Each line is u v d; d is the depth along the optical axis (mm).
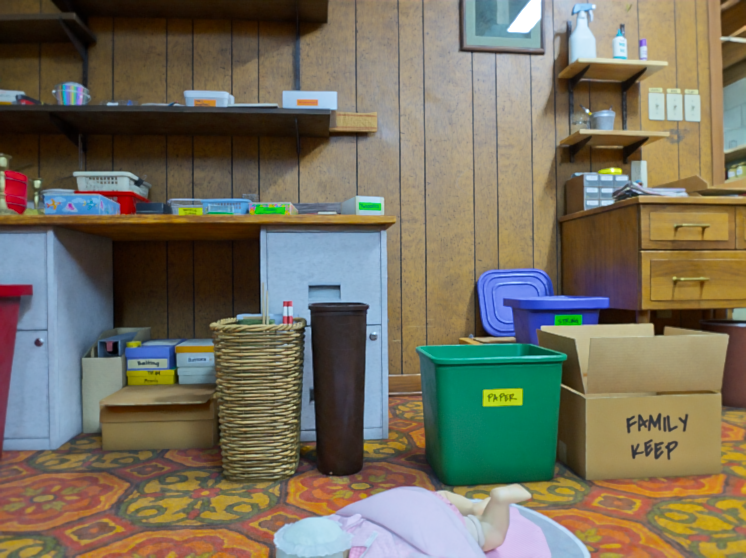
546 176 2281
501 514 897
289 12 2075
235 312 2147
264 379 1245
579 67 2157
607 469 1249
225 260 2143
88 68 2088
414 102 2223
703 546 922
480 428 1219
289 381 1263
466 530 876
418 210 2224
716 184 2352
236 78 2148
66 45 2080
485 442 1222
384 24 2210
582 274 2098
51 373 1507
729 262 1745
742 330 1867
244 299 2151
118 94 2101
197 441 1525
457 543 829
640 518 1040
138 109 1798
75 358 1644
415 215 2223
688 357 1245
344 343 1282
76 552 925
